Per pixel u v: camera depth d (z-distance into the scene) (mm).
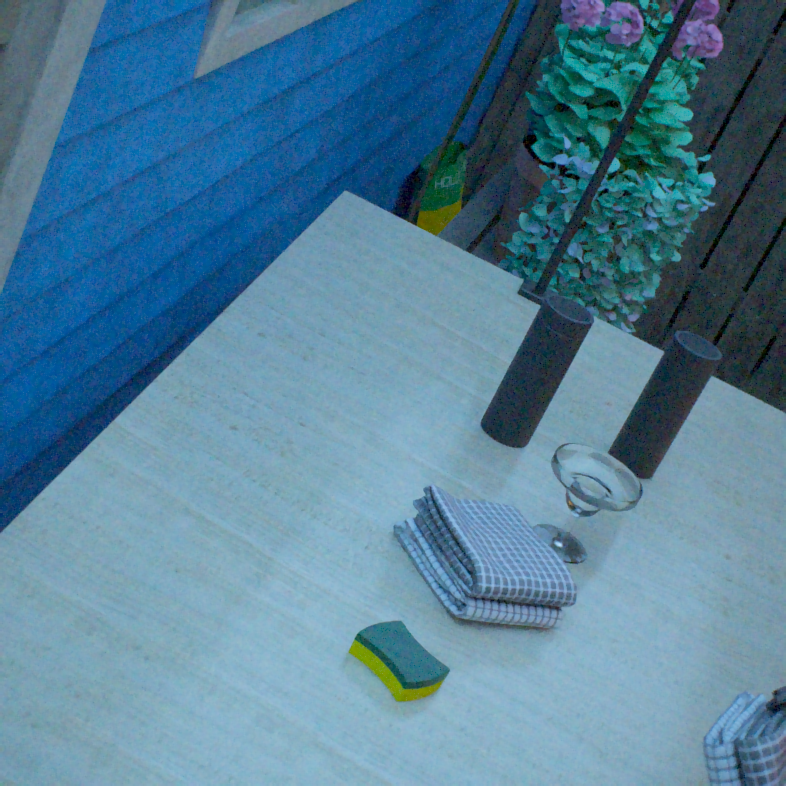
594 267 3107
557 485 2316
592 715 1886
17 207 1811
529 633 1974
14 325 2046
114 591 1724
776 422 2827
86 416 2590
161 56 2041
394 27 3209
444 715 1775
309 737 1656
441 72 4063
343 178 3567
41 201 1898
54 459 2523
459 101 4531
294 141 2956
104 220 2157
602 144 3105
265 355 2287
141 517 1852
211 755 1577
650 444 2409
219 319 2321
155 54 2019
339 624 1835
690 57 3164
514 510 2076
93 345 2398
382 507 2078
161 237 2455
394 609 1902
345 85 3084
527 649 1944
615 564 2196
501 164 5160
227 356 2241
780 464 2687
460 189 4502
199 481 1960
